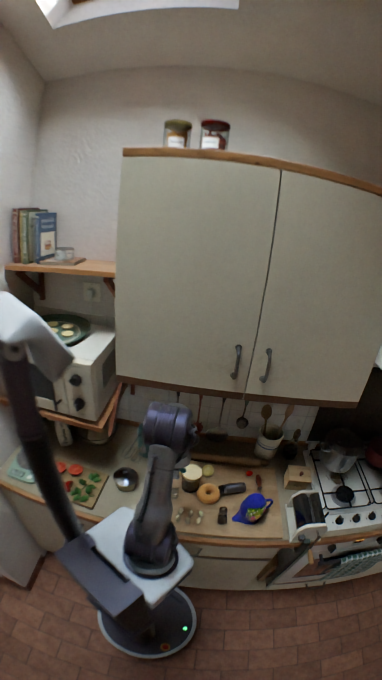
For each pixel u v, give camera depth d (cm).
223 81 79.0
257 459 119.5
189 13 50.2
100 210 102.7
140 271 76.7
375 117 75.1
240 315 78.3
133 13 49.6
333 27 43.7
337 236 67.1
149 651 65.4
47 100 84.8
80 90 83.1
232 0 46.1
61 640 68.5
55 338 29.1
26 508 96.5
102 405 99.8
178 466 77.4
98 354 92.2
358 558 80.8
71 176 98.1
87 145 92.8
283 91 77.8
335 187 62.3
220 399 128.1
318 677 46.9
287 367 82.8
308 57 61.6
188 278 76.1
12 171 84.8
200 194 67.5
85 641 72.7
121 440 128.7
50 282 116.2
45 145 93.2
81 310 119.6
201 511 92.8
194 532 84.7
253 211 67.7
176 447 48.2
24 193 96.6
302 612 97.7
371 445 114.8
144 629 47.7
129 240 73.7
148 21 53.9
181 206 69.1
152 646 68.6
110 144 92.3
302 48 58.0
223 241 71.4
